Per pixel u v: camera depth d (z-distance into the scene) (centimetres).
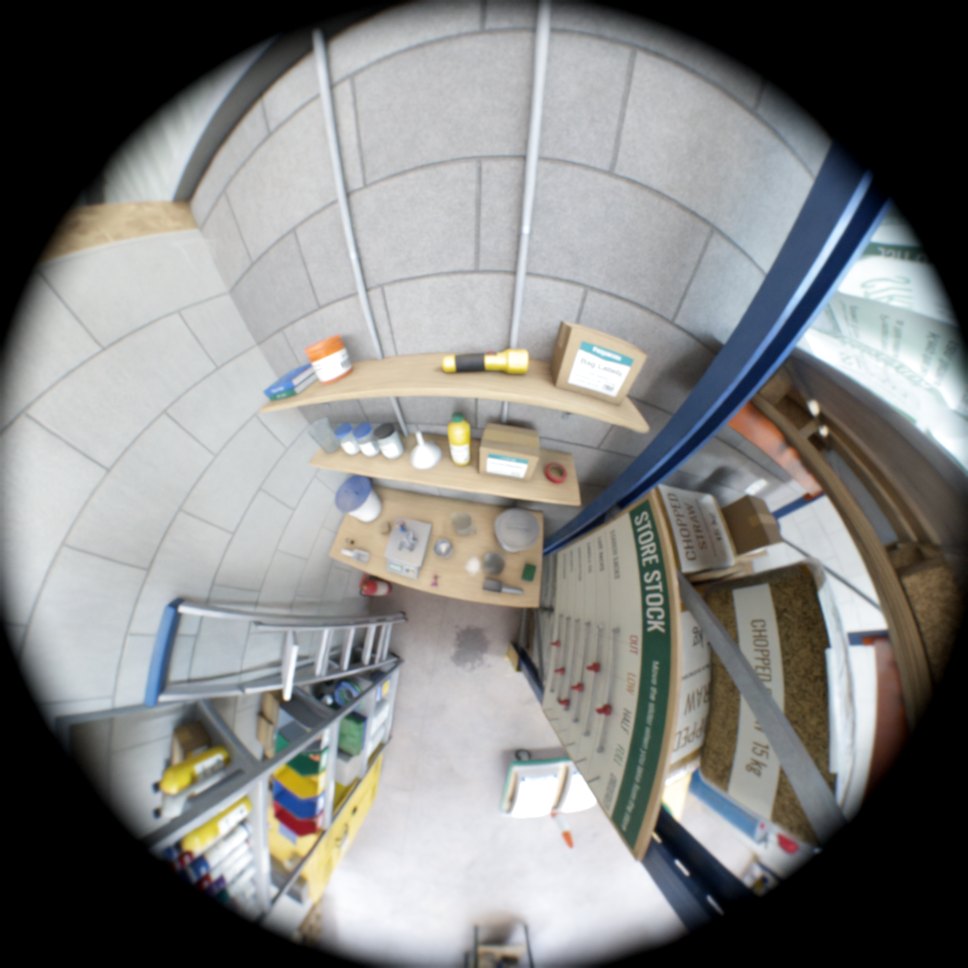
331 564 96.3
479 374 31.7
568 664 43.1
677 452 32.3
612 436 55.9
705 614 14.0
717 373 14.1
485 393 28.3
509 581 90.3
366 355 42.1
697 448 25.2
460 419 46.9
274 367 39.8
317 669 46.7
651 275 14.1
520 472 54.9
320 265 16.1
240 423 33.6
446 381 29.8
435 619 141.5
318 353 26.5
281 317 24.3
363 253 16.9
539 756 54.0
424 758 51.1
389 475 58.7
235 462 34.2
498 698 97.2
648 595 26.0
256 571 41.9
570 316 28.6
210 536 23.2
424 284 25.7
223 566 26.6
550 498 55.4
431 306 30.7
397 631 130.5
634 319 23.9
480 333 36.4
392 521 107.4
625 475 46.2
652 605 23.9
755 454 32.6
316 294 22.4
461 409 58.9
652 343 26.5
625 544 39.0
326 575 90.3
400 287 25.9
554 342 35.2
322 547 89.1
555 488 57.6
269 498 52.5
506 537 84.8
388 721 67.7
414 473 59.4
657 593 23.9
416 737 65.7
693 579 51.1
